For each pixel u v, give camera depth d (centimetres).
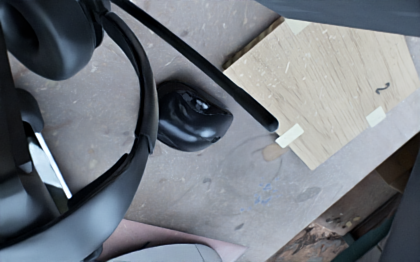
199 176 59.3
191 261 62.6
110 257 62.3
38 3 24.2
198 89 48.5
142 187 56.1
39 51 27.1
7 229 16.5
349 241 248.1
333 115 60.9
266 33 48.0
